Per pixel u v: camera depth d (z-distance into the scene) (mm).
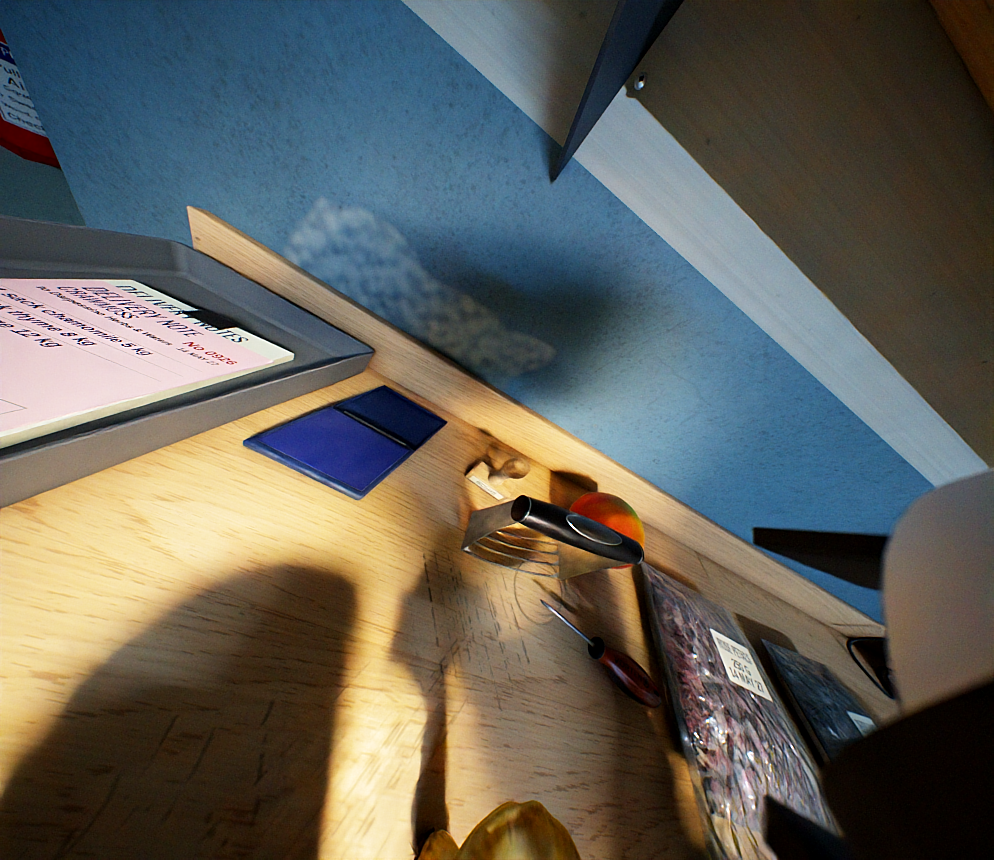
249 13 168
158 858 84
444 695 149
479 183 201
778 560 466
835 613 513
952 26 120
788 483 338
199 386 194
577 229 207
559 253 221
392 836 109
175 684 107
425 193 213
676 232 195
